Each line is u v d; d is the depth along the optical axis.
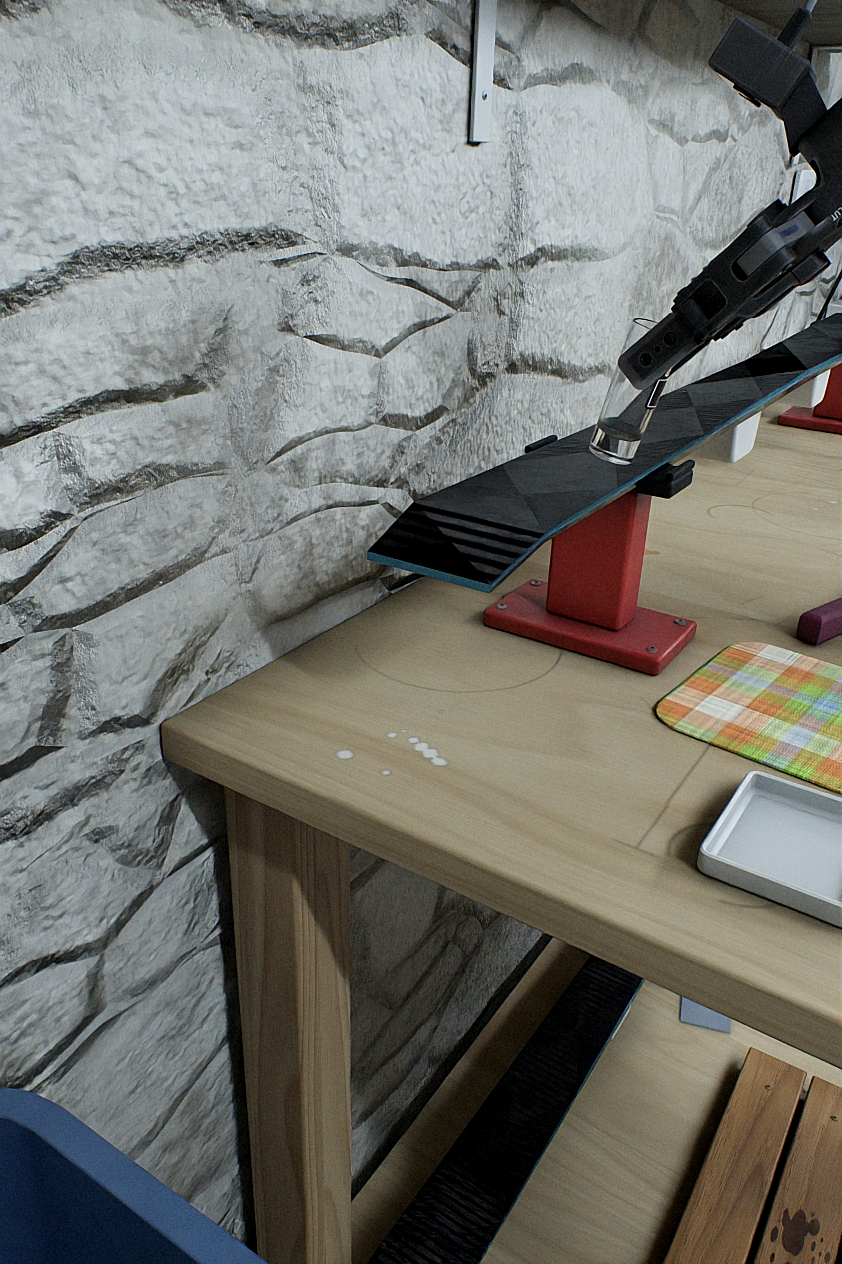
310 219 0.595
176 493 0.561
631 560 0.680
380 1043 1.005
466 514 0.536
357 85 0.598
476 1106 1.092
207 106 0.507
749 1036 1.192
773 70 0.449
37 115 0.431
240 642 0.645
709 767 0.569
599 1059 1.154
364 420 0.696
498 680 0.658
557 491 0.579
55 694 0.525
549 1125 1.010
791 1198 0.975
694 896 0.467
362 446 0.702
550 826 0.514
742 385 0.889
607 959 0.461
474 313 0.783
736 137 1.186
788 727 0.609
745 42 0.450
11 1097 0.459
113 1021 0.637
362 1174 1.056
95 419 0.500
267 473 0.623
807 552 0.901
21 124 0.426
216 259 0.540
